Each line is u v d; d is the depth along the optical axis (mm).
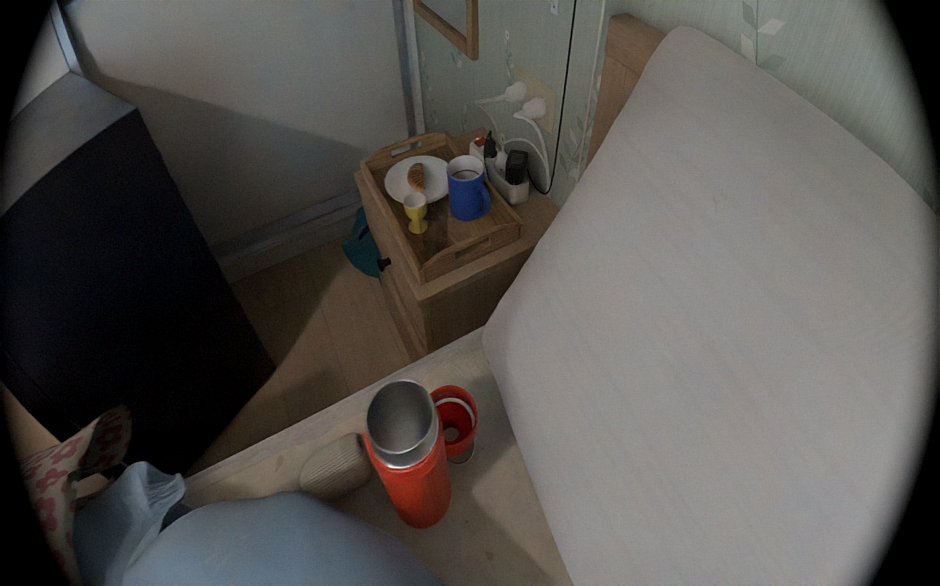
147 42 1053
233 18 1136
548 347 478
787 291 302
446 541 580
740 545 313
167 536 453
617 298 421
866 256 274
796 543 281
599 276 440
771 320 308
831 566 265
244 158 1393
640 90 483
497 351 600
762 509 302
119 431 730
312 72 1344
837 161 328
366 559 439
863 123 373
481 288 871
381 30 1374
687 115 402
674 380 372
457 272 829
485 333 725
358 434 634
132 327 877
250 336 1205
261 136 1380
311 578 422
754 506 307
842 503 258
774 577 293
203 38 1125
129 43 1028
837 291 277
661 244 392
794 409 289
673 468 360
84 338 784
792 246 305
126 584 446
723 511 325
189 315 1003
